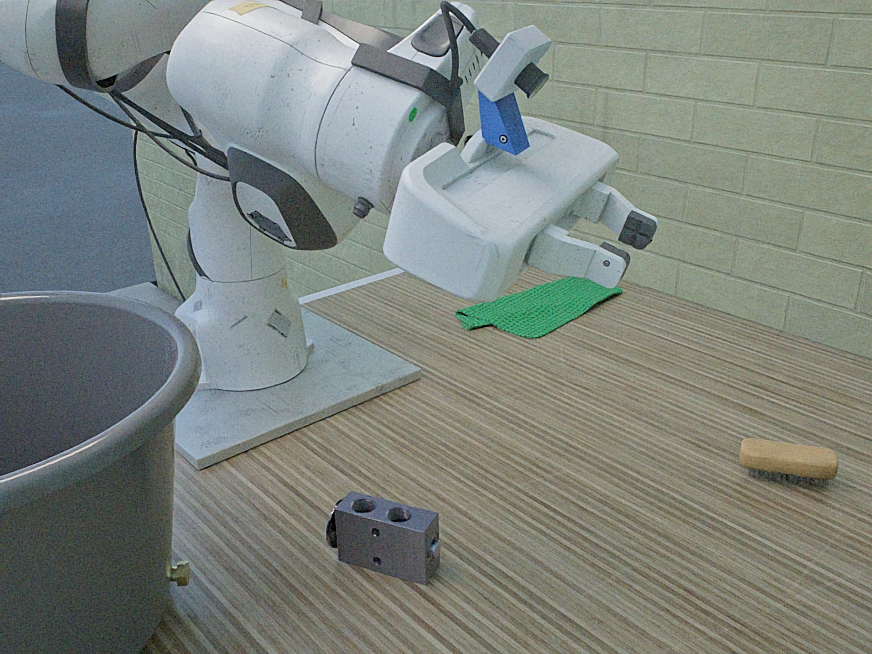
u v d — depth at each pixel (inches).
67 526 21.67
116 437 21.22
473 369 45.11
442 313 52.08
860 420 39.64
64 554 21.97
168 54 34.71
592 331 49.27
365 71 19.42
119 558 23.78
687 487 35.01
